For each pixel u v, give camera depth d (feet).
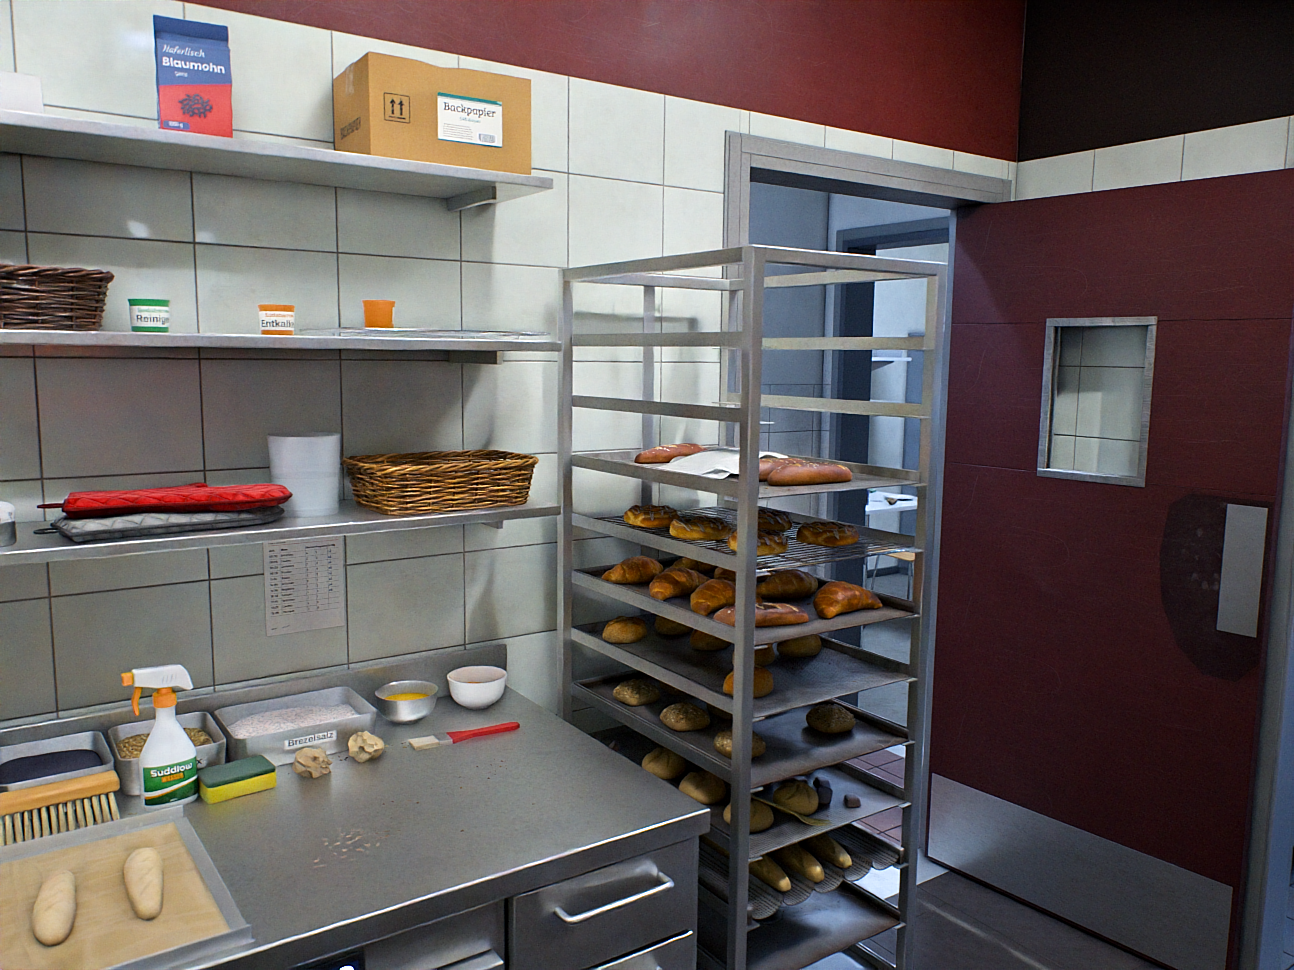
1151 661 8.745
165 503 5.146
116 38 5.437
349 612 6.533
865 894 6.762
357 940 4.224
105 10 5.394
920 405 6.155
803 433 14.223
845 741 6.326
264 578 6.199
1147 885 8.911
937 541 10.546
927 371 6.095
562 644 7.100
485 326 6.852
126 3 5.446
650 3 7.316
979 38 9.365
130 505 5.079
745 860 5.624
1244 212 7.929
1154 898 8.871
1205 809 8.486
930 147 9.137
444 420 6.758
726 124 7.811
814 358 14.199
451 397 6.768
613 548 7.654
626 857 4.991
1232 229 8.004
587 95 7.094
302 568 6.323
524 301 6.997
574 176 7.109
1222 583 8.250
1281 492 7.972
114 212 5.524
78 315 4.774
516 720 6.504
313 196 6.113
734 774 5.571
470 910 4.563
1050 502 9.357
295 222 6.071
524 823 5.081
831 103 8.417
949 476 10.173
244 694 6.157
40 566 5.512
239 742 5.590
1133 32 8.842
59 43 5.293
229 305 5.911
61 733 5.612
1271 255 7.806
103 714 5.723
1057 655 9.413
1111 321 8.792
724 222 7.889
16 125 4.575
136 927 4.106
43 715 5.602
